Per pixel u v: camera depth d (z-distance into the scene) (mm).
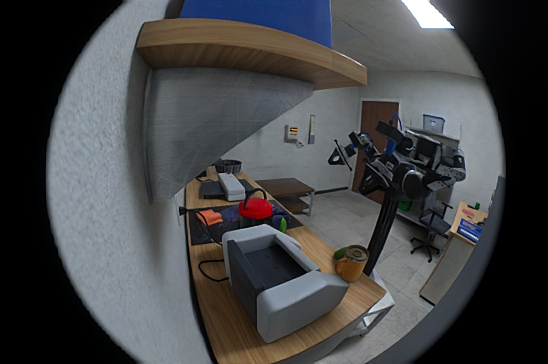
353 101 3454
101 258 52
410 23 938
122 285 65
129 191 120
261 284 288
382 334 769
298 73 210
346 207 3104
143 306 82
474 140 1320
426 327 188
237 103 216
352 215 2804
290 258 441
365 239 2124
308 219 2647
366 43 1862
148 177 181
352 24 1465
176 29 96
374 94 3096
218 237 722
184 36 103
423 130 1981
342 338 493
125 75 86
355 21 1374
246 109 224
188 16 139
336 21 1469
